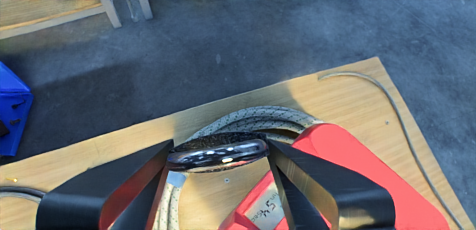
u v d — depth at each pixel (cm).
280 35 142.7
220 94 126.8
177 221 33.5
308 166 10.0
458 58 148.6
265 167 39.6
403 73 140.3
